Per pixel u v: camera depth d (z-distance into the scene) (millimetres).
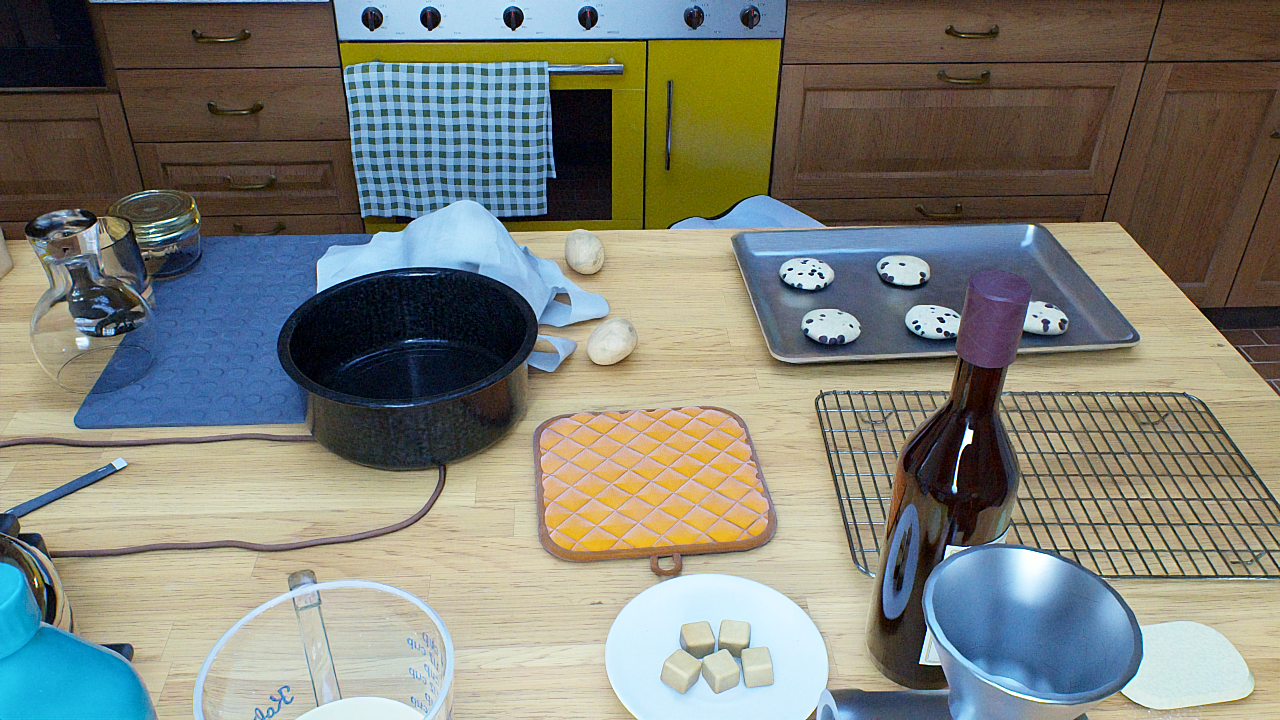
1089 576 509
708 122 2393
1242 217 2632
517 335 1024
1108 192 2571
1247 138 2522
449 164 2326
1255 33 2376
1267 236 2667
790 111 2407
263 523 883
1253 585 843
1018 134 2474
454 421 911
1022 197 2563
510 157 2327
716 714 725
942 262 1256
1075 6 2317
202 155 2376
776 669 757
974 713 494
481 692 748
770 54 2317
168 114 2320
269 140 2375
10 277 1199
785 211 2348
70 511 891
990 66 2379
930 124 2447
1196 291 2744
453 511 898
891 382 1059
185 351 1077
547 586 831
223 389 1026
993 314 607
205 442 967
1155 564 860
